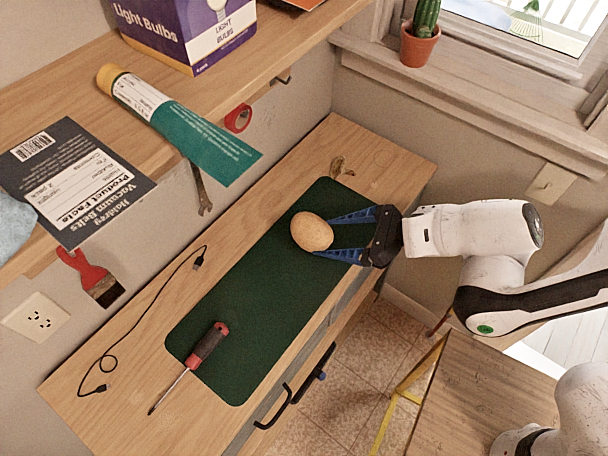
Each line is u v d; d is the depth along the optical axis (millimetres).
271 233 944
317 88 1081
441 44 910
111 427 716
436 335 1735
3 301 615
